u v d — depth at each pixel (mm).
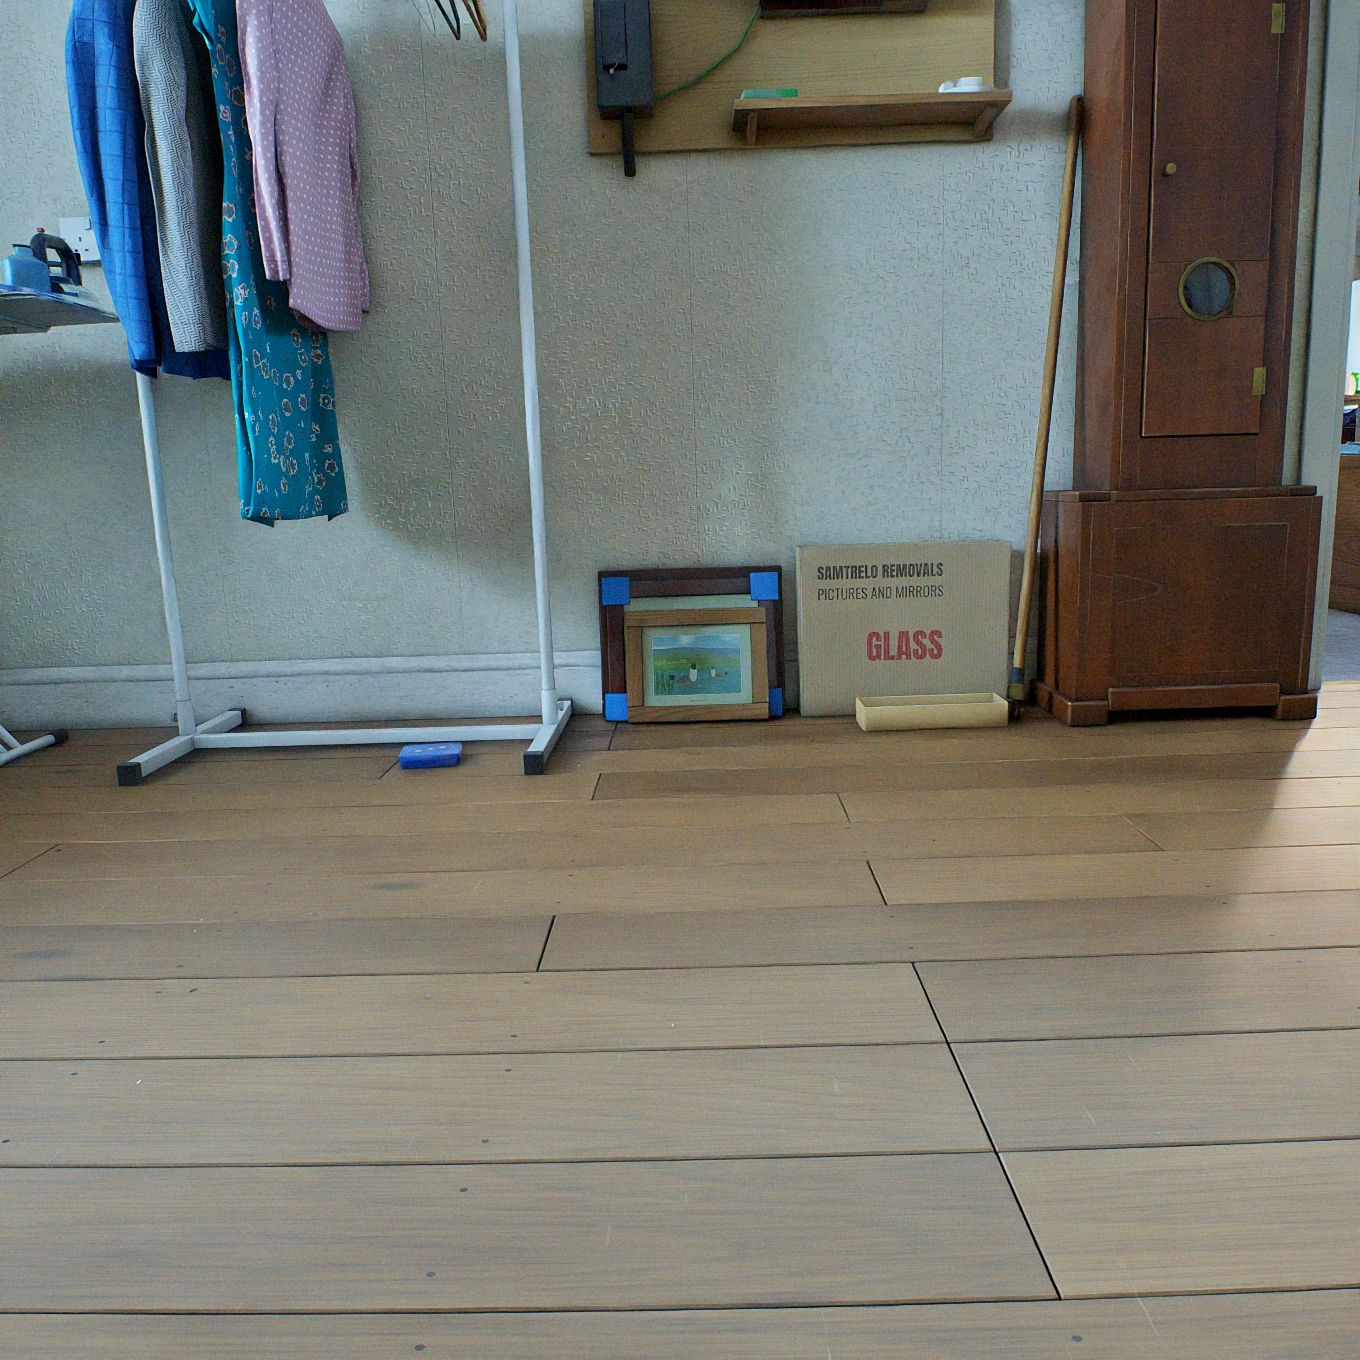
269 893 1318
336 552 2238
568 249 2113
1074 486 2156
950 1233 687
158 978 1095
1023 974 1040
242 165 1733
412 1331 620
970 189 2080
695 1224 705
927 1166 756
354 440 2192
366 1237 702
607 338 2145
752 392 2163
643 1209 722
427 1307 639
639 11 1939
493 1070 902
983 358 2143
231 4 1668
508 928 1192
